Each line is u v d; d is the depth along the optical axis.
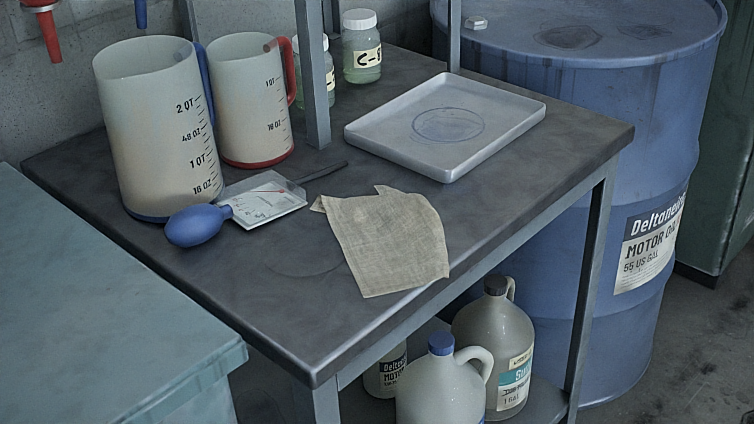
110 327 0.752
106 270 0.825
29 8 0.975
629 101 1.358
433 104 1.239
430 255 0.907
